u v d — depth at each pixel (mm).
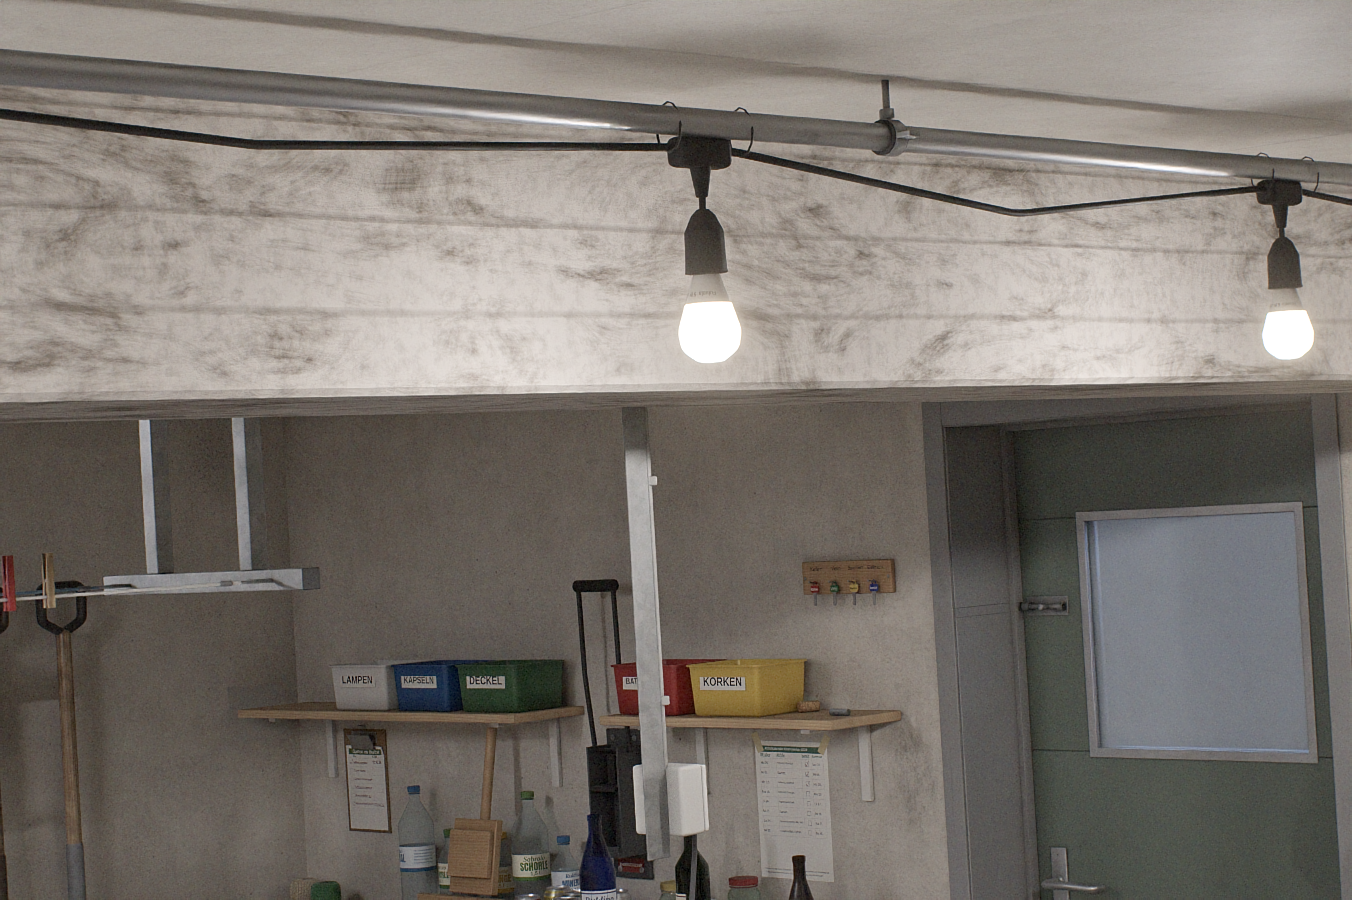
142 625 6975
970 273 3496
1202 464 5572
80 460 6873
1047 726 5859
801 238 3277
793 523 6064
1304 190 3490
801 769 6066
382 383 2821
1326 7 2616
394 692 6775
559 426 6575
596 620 6505
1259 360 3943
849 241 3337
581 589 6407
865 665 5931
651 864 6387
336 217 2791
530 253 2973
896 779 5880
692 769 3566
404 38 2498
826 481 5994
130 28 2371
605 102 2616
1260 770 5497
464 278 2906
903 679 5859
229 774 7137
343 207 2798
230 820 7131
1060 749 5837
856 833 5962
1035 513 5866
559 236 3004
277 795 7239
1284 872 5465
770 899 6142
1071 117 3302
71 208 2573
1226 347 3886
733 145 3204
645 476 3569
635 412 3562
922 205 3437
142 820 6945
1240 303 3916
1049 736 5856
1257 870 5508
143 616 6979
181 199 2660
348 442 7126
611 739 6455
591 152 3044
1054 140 3102
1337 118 3456
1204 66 2950
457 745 6862
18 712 6713
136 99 2630
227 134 2702
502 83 2792
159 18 2333
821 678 6020
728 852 6228
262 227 2726
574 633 6558
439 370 2875
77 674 6835
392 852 7048
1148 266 3765
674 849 6346
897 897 5887
